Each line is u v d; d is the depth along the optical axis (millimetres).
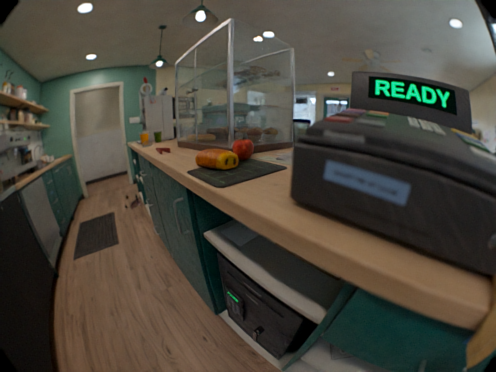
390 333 122
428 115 214
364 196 174
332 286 337
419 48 960
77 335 403
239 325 675
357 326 165
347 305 176
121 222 1737
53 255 795
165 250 1381
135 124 2749
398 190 140
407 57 1350
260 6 1149
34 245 526
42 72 786
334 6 935
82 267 956
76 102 2287
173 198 625
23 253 356
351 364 270
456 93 140
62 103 1523
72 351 276
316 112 4827
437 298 73
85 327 492
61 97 1463
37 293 341
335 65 2726
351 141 187
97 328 534
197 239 560
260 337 547
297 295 327
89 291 769
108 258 1154
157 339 624
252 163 526
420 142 126
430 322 78
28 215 531
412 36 824
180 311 842
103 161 3260
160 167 631
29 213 542
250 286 457
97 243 1294
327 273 375
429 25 458
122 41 1325
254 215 257
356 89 336
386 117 224
